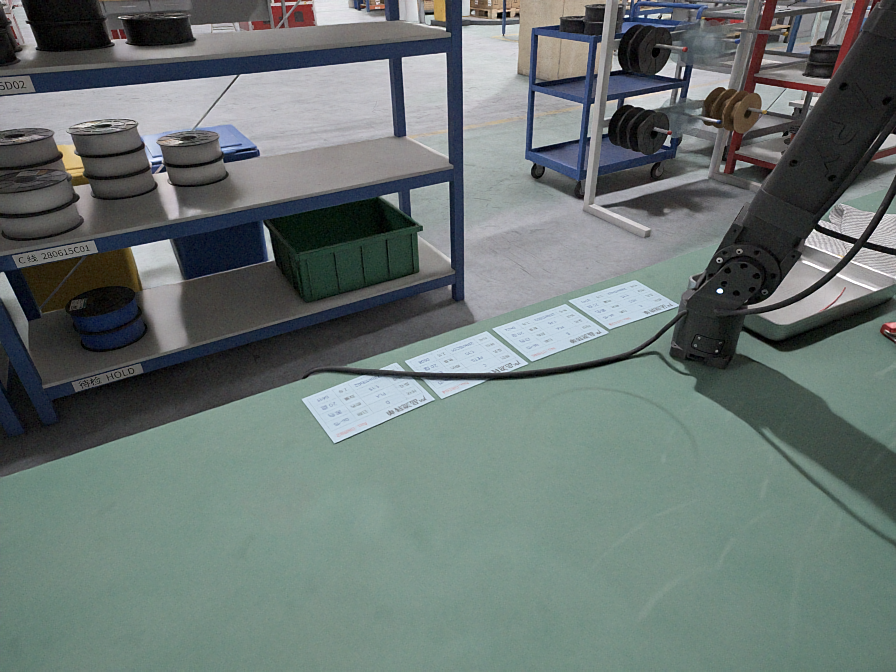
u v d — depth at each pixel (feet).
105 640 1.258
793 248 1.693
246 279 7.730
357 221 8.330
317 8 47.494
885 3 1.372
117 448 1.738
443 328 7.481
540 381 1.950
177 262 8.821
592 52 9.675
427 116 16.924
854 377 1.931
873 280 2.375
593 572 1.356
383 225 8.412
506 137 14.872
